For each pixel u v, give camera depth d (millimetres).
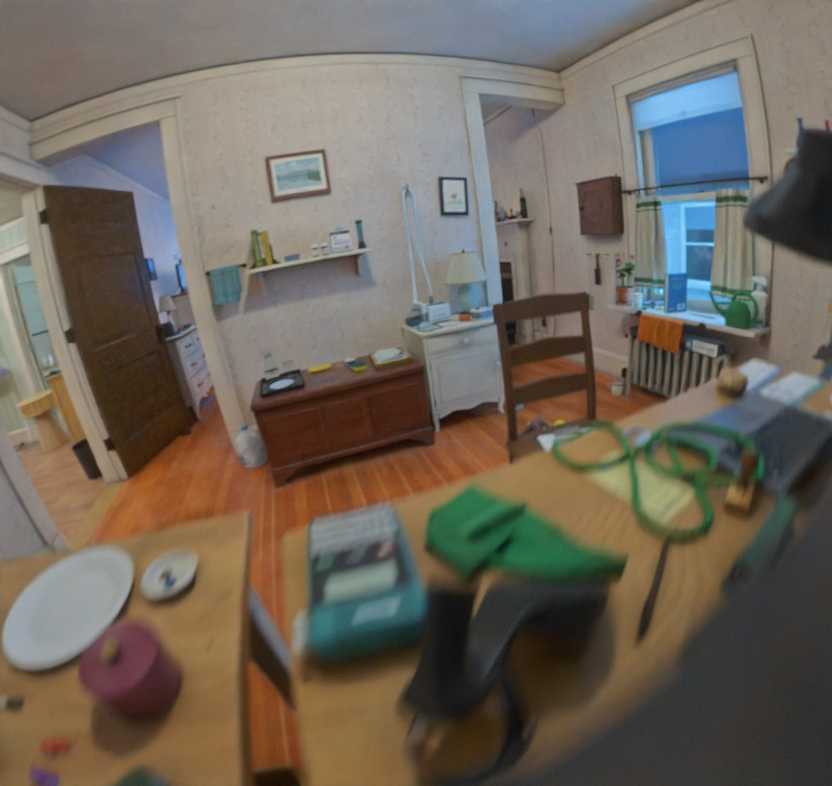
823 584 59
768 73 1023
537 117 2696
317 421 1901
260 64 1657
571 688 238
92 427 1947
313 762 200
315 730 226
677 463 478
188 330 3064
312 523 428
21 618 295
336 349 2361
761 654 51
